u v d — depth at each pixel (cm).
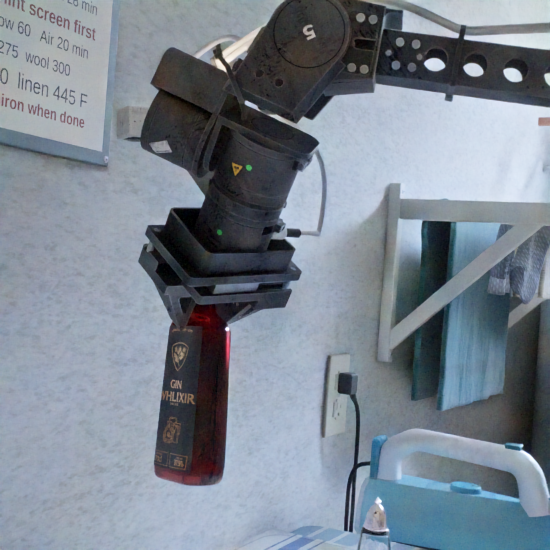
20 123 73.0
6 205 73.5
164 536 96.6
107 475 87.4
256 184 65.6
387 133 144.5
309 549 108.6
